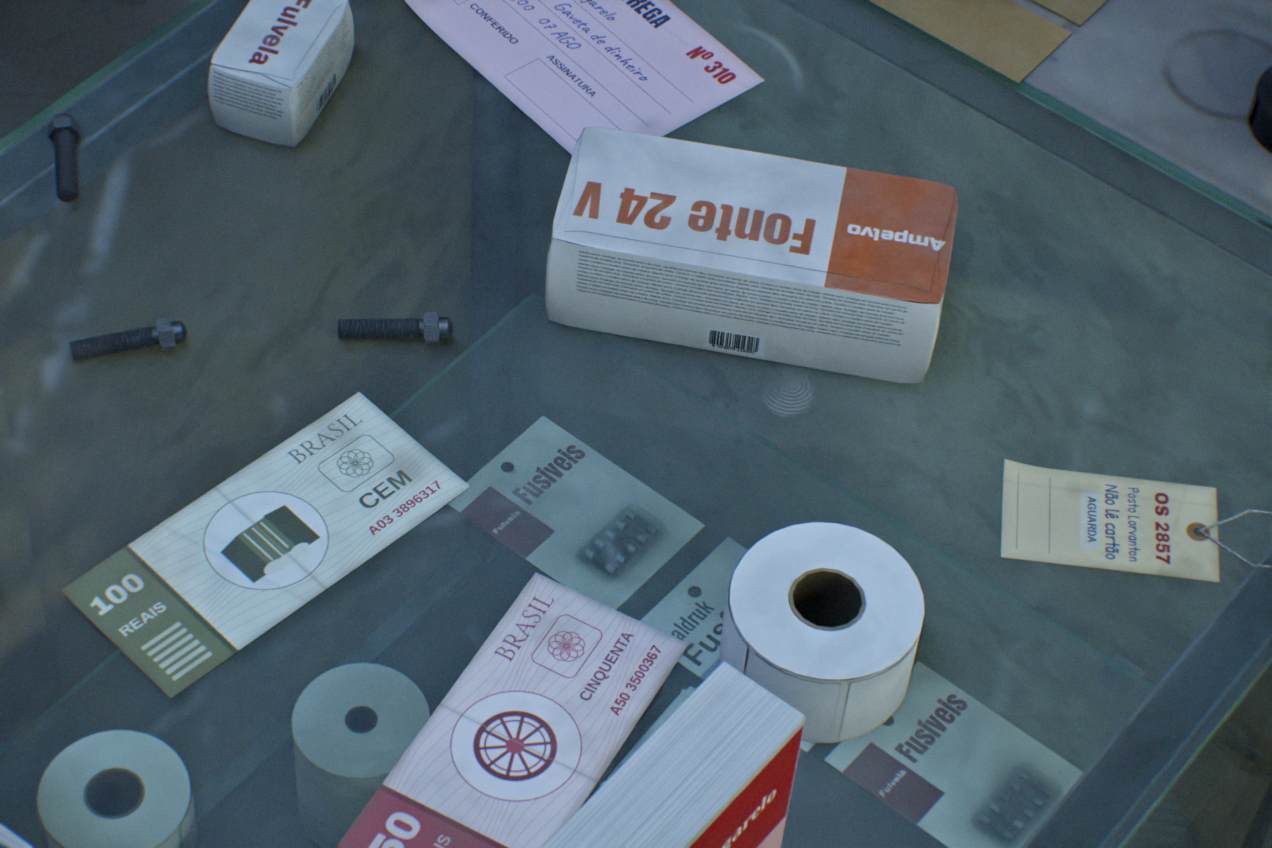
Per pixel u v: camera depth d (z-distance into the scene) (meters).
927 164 1.397
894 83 1.376
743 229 1.167
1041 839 1.080
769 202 1.179
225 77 1.237
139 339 1.169
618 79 1.300
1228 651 1.146
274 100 1.237
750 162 1.194
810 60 1.406
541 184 1.630
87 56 2.651
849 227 1.171
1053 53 1.330
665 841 0.789
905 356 1.173
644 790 0.800
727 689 0.824
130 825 1.352
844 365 1.184
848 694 1.040
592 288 1.176
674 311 1.177
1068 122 1.313
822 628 1.047
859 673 1.035
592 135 1.199
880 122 1.401
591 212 1.169
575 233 1.161
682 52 1.315
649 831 0.791
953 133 1.370
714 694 0.823
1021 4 1.352
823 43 1.392
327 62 1.261
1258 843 1.522
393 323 1.181
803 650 1.041
